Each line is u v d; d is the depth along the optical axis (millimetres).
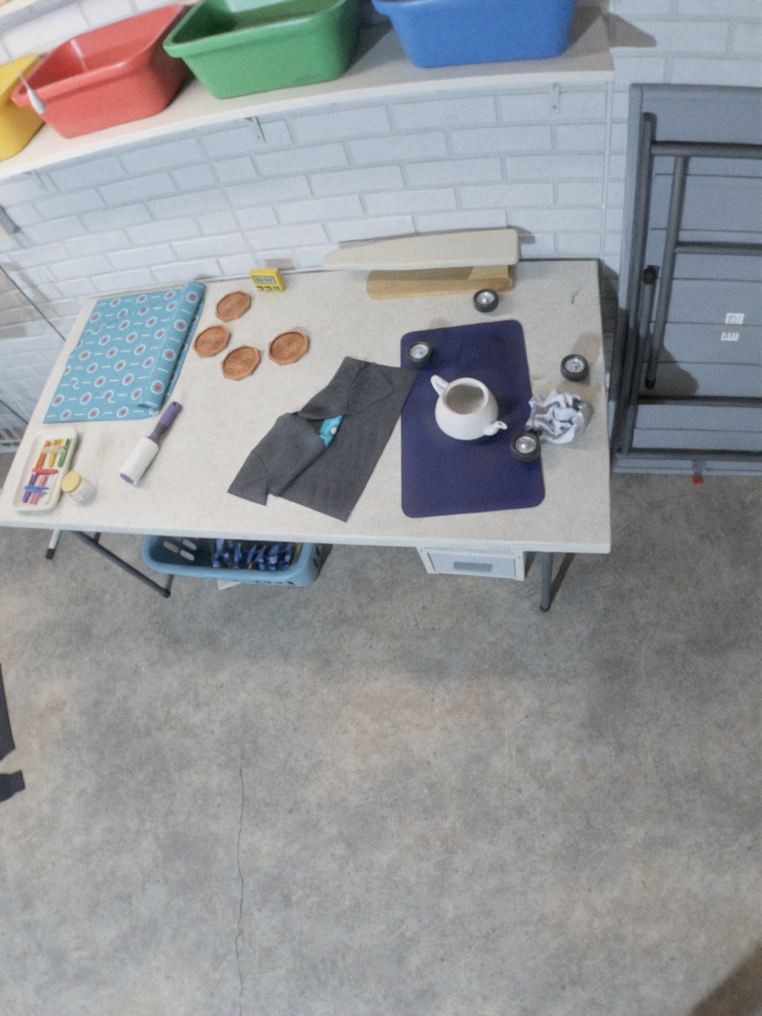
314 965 1531
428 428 1349
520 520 1221
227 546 2109
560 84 1107
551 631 1846
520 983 1423
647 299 1420
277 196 1451
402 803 1702
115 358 1645
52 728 1993
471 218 1454
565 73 850
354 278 1608
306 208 1479
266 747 1844
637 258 1330
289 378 1493
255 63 912
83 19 1032
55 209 1515
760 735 1587
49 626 2180
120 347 1661
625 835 1549
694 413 1760
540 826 1605
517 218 1435
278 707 1895
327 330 1540
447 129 1245
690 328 1504
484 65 892
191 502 1387
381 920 1563
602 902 1482
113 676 2041
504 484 1257
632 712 1694
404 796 1710
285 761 1815
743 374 1604
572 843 1568
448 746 1753
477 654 1858
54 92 935
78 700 2024
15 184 1434
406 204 1439
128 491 1438
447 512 1253
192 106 1014
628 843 1538
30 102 952
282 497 1343
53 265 1717
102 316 1749
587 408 1275
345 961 1525
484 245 1426
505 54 868
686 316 1488
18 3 829
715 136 1101
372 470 1331
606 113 1152
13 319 1964
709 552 1852
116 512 1418
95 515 1427
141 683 2012
